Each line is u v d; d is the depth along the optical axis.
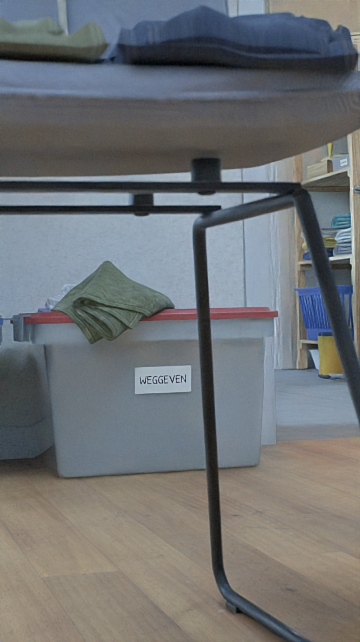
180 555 1.543
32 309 2.653
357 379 0.838
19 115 0.688
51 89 0.686
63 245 2.670
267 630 1.171
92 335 2.233
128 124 0.711
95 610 1.268
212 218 1.029
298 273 6.251
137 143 0.815
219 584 1.291
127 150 0.839
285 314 6.276
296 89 0.740
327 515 1.812
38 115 0.690
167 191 0.860
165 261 2.728
